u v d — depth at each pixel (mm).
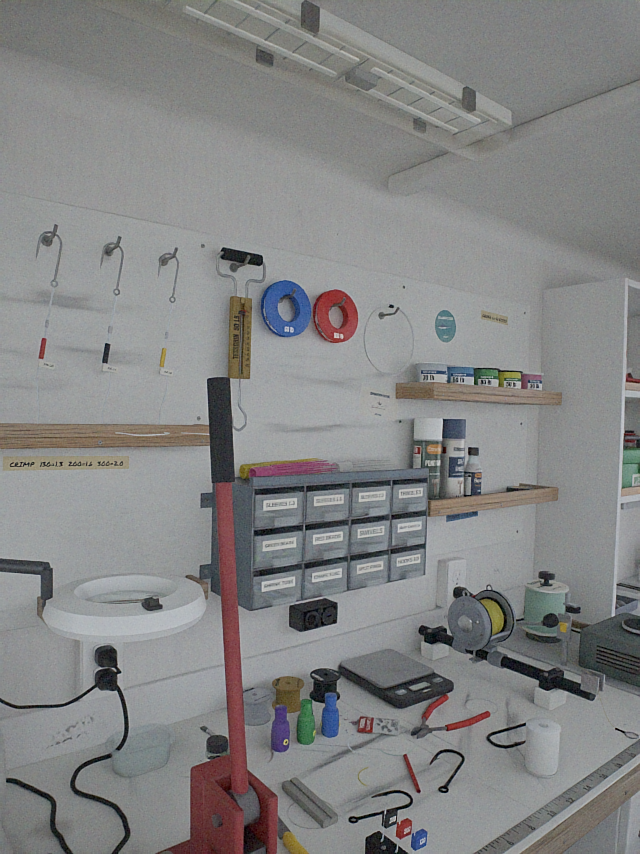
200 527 1134
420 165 1259
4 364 918
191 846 713
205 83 965
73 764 963
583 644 1377
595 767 989
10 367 924
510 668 1286
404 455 1457
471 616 1317
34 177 943
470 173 1219
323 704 1203
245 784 671
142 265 1046
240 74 937
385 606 1455
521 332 1731
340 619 1370
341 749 1039
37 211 937
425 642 1452
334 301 1264
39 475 956
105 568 1027
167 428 1007
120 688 951
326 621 1285
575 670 1367
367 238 1376
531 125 1051
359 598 1403
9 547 932
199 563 1135
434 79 903
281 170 1225
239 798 662
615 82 918
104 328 1011
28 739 954
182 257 1091
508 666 1289
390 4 760
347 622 1383
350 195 1339
